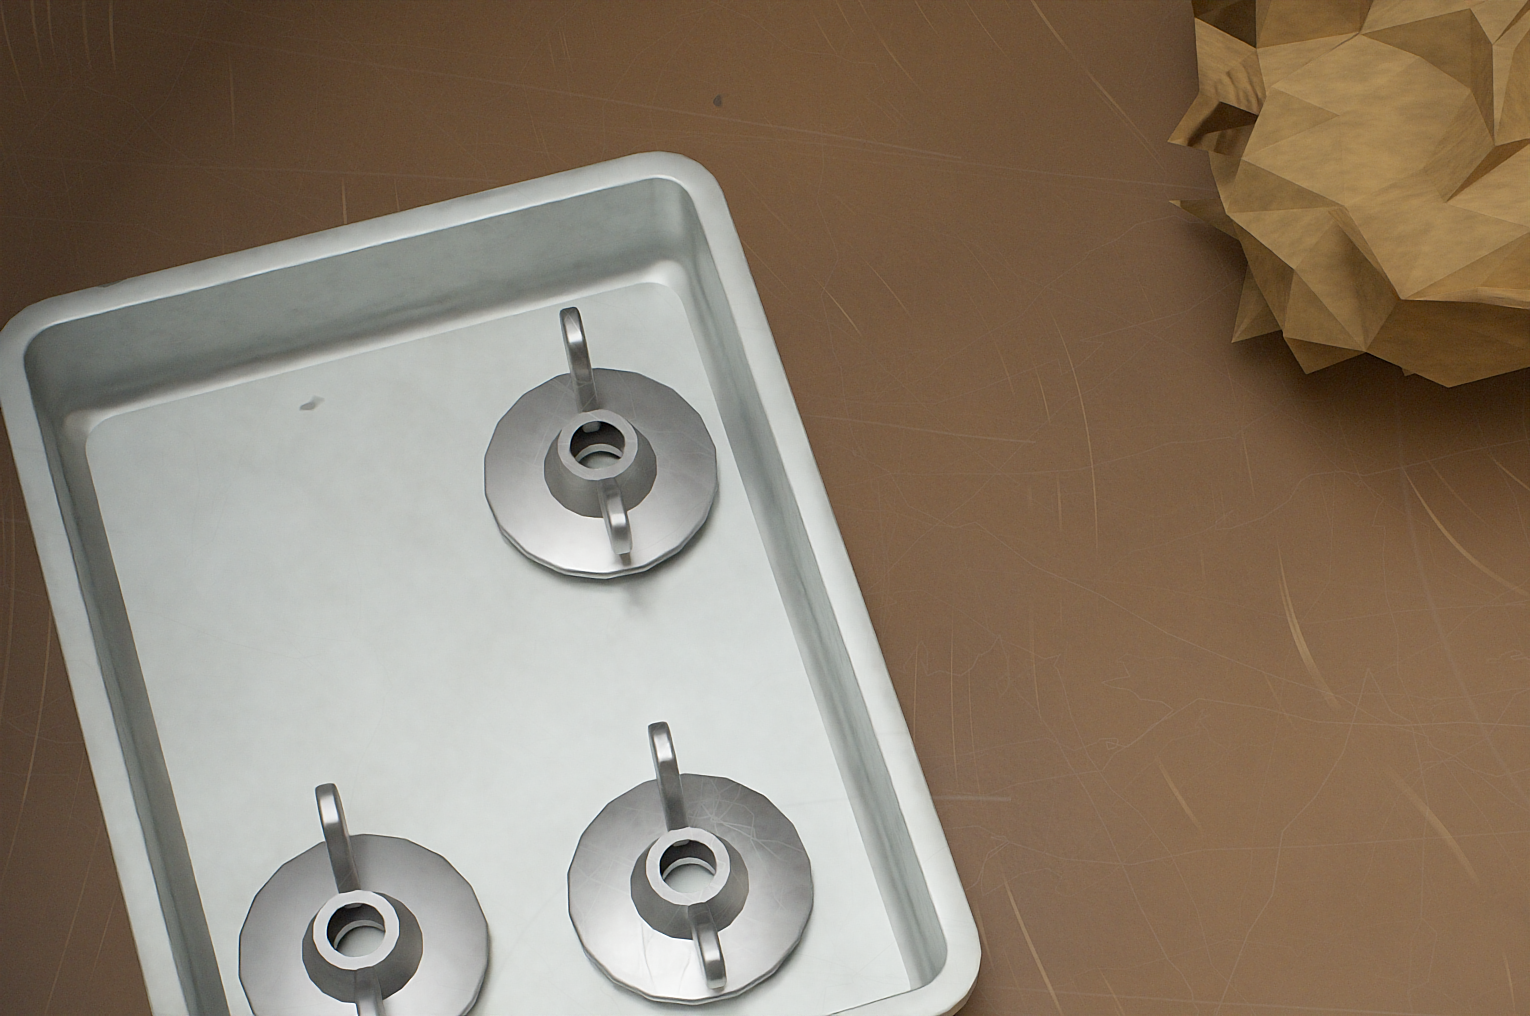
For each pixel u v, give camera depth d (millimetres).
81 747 437
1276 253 431
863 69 483
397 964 418
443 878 427
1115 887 438
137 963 426
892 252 472
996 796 442
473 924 425
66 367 445
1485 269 419
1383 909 439
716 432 458
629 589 449
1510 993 436
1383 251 423
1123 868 439
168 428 453
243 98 475
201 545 447
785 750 441
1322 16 436
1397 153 426
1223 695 450
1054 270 473
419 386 458
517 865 433
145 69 476
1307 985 435
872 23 486
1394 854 442
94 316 436
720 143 477
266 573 446
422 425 456
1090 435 463
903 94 482
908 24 486
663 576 450
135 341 445
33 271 462
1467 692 452
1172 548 457
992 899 437
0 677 440
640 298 465
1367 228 423
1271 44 439
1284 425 466
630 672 444
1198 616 454
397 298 456
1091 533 457
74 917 428
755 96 480
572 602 447
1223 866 440
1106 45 487
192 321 445
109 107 473
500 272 458
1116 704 448
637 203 454
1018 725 446
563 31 482
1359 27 437
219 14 480
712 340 462
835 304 468
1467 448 466
